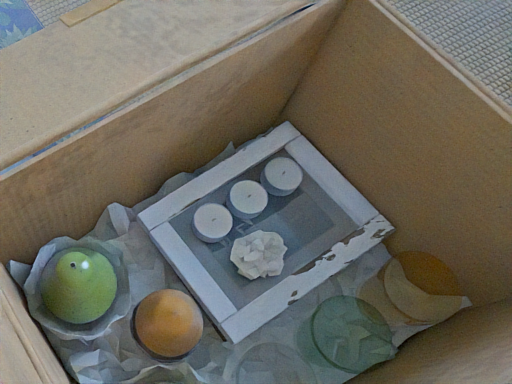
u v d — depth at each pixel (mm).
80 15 417
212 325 467
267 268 432
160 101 359
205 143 491
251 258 433
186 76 353
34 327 399
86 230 511
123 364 467
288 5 357
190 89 369
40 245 478
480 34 670
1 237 413
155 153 438
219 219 468
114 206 485
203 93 388
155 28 387
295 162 484
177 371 425
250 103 462
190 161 513
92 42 395
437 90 356
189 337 407
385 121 412
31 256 491
